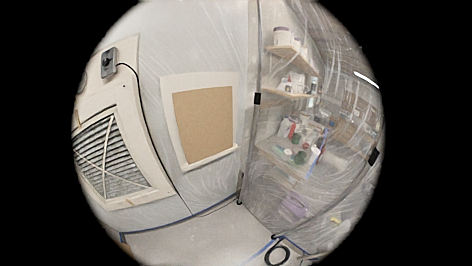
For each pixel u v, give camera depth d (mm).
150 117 409
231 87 580
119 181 302
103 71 132
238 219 1047
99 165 204
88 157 145
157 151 495
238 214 1111
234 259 556
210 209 1166
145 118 395
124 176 319
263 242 728
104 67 127
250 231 887
